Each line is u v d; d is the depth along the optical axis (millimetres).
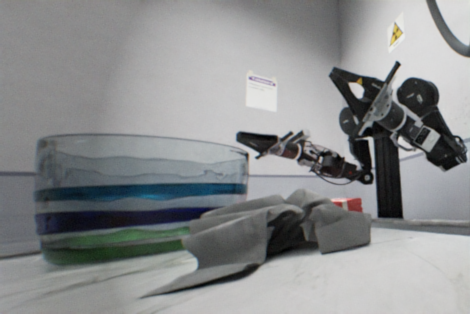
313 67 1570
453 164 654
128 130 975
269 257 244
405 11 1105
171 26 1106
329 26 1692
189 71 1131
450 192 879
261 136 622
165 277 196
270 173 1319
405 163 1097
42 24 862
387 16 1227
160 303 137
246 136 597
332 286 143
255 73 1326
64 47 890
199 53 1165
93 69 931
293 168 1407
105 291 170
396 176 725
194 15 1169
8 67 805
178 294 151
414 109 643
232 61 1257
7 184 779
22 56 826
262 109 1329
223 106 1207
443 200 906
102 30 959
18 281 224
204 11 1199
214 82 1193
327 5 1701
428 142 441
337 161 804
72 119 883
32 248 796
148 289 166
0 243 759
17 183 791
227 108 1217
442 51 916
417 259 190
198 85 1148
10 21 818
